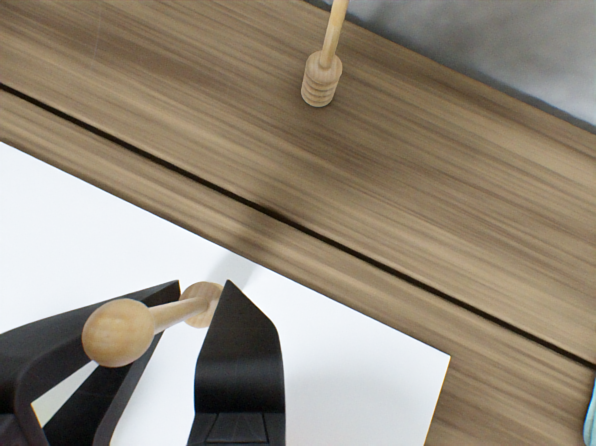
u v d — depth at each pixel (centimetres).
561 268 18.4
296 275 17.1
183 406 15.1
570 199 19.5
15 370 6.6
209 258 16.7
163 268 16.4
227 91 19.1
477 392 16.5
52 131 17.7
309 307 16.6
